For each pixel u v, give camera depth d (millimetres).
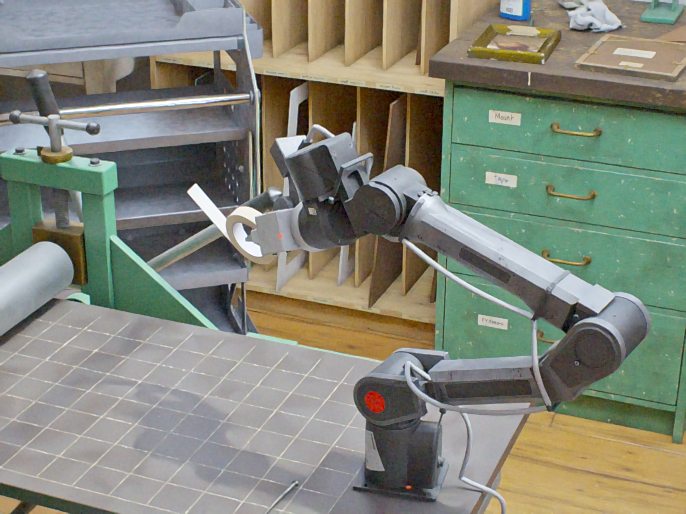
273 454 1638
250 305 3926
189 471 1602
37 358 1854
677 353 3171
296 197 1546
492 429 1694
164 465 1614
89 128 1922
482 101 3110
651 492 3075
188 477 1591
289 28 3715
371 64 3611
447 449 1651
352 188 1475
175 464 1616
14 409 1729
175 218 3161
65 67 3676
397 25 3584
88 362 1845
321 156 1455
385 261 3754
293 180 1487
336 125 3876
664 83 2927
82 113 2879
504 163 3149
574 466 3173
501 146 3136
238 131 3096
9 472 1596
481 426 1700
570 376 1360
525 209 3175
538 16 3457
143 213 3248
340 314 3820
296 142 1557
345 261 3853
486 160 3164
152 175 3427
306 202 1487
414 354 1551
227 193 3371
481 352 3371
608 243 3129
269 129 3787
